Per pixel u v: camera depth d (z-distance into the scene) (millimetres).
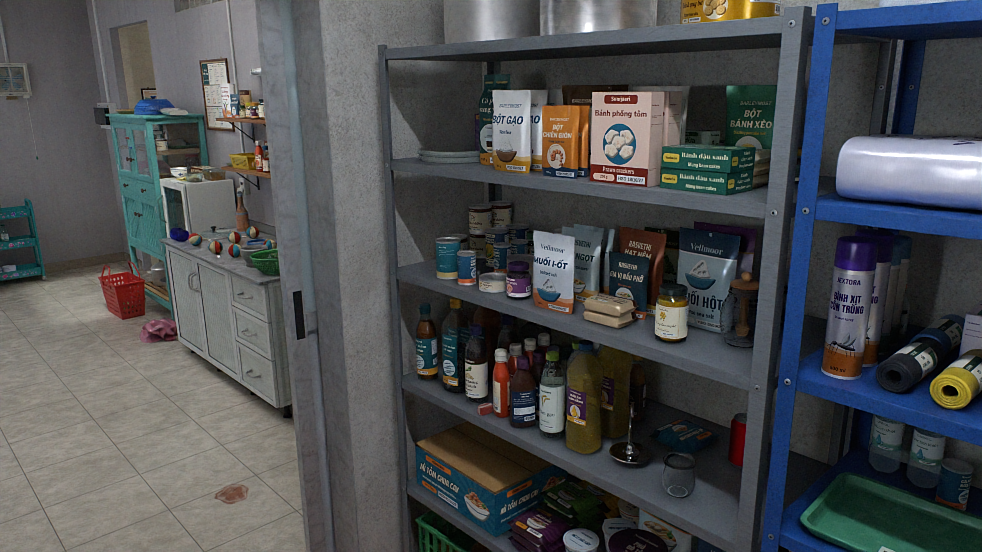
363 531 2317
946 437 1417
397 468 2371
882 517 1347
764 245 1225
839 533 1301
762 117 1449
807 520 1306
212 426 3782
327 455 2403
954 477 1356
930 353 1195
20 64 6567
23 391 4257
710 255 1519
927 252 1442
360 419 2224
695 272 1539
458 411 1999
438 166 1858
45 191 6907
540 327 2332
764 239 1222
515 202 2309
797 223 1174
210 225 4889
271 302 3640
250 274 3705
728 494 1558
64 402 4098
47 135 6833
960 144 1043
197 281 4315
